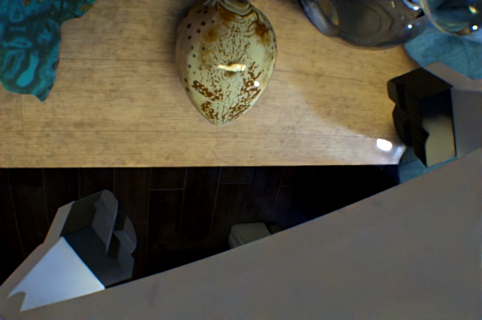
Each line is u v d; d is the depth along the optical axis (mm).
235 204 1511
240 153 250
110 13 180
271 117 244
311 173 1414
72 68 186
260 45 179
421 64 240
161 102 215
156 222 1426
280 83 235
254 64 181
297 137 259
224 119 200
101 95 200
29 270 70
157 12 188
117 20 183
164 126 223
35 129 194
